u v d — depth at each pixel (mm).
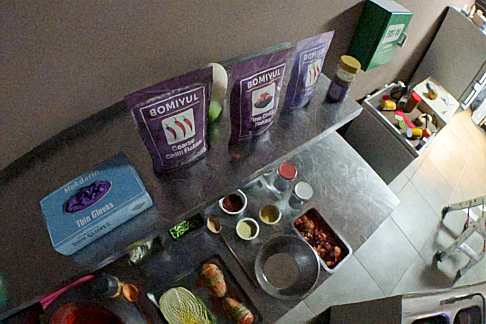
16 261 388
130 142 567
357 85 1508
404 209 2120
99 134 576
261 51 762
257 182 1154
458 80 1737
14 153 474
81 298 848
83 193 418
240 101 465
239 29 643
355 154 1326
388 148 1609
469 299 845
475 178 2411
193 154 514
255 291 934
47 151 541
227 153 565
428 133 1420
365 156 1850
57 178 504
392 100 1656
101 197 428
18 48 321
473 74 1537
